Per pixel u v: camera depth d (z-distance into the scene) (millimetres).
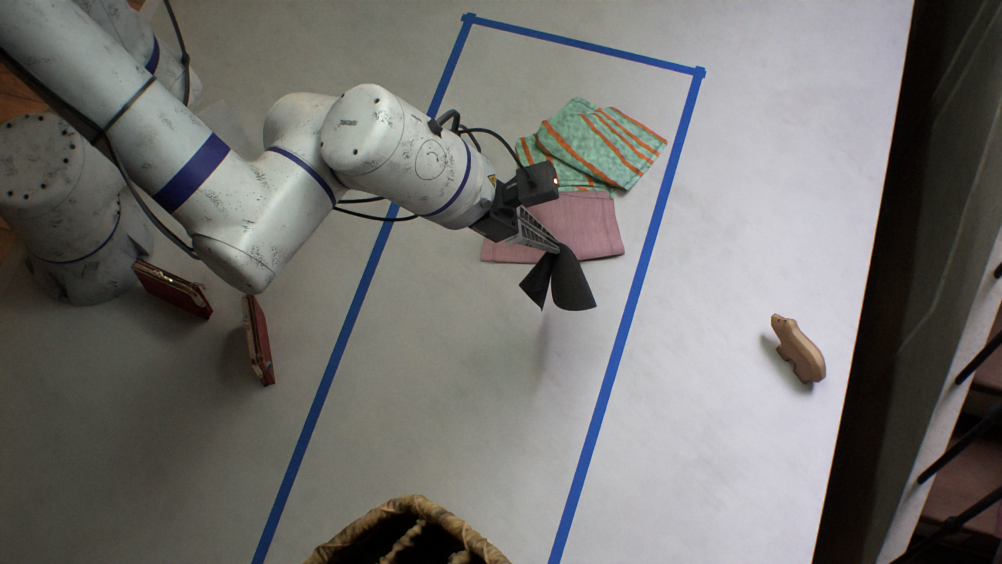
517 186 1288
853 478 2146
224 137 1850
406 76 1897
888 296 2264
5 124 1531
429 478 1607
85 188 1539
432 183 1193
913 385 1865
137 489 1603
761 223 1773
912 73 2614
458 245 1762
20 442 1634
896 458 1850
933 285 1903
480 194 1239
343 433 1636
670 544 1563
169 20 1956
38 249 1599
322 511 1588
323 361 1683
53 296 1724
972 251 1703
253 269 1194
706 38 1925
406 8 1958
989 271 1607
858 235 1763
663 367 1674
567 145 1775
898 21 1940
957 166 1938
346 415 1648
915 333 1939
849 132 1843
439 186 1200
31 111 2828
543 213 1732
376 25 1943
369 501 1594
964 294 1688
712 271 1739
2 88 2861
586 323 1705
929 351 1816
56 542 1571
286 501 1594
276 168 1218
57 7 1104
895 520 1767
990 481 1849
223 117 1867
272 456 1623
